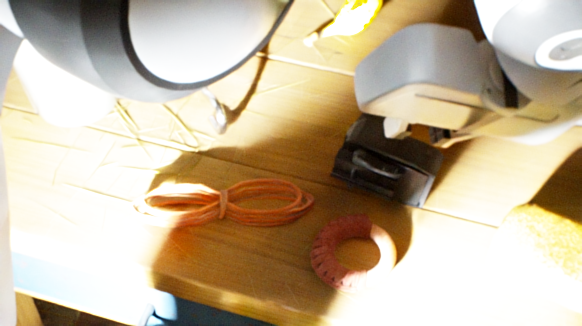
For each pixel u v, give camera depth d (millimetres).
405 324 874
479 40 1051
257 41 322
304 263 915
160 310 1046
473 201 940
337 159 915
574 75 705
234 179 973
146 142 1006
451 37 757
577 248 856
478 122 809
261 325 995
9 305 428
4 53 370
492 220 927
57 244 947
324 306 889
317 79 1037
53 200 974
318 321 890
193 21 290
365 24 1053
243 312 925
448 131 876
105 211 961
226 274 914
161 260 927
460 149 975
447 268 902
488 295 884
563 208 929
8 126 1030
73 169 994
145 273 931
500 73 781
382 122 930
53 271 1060
